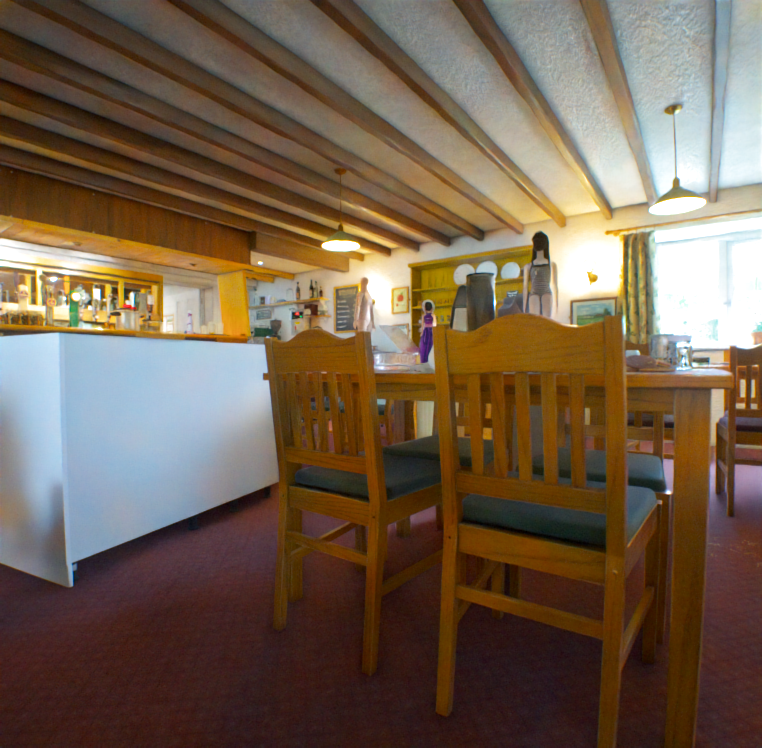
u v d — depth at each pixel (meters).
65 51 2.126
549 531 0.905
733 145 3.113
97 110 2.655
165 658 1.158
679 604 0.822
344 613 1.385
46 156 3.221
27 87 2.390
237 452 2.349
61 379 1.517
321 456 1.223
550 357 0.822
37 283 5.147
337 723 0.942
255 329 7.004
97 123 2.702
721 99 2.387
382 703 1.000
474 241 5.365
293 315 7.003
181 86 2.450
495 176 3.730
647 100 2.596
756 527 2.004
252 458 2.460
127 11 1.894
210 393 2.175
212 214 4.377
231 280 5.500
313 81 2.320
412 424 3.390
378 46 2.023
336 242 3.688
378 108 2.712
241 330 5.500
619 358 0.754
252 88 2.490
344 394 1.147
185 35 2.056
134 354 1.790
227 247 4.976
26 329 3.616
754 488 2.630
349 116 2.609
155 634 1.266
